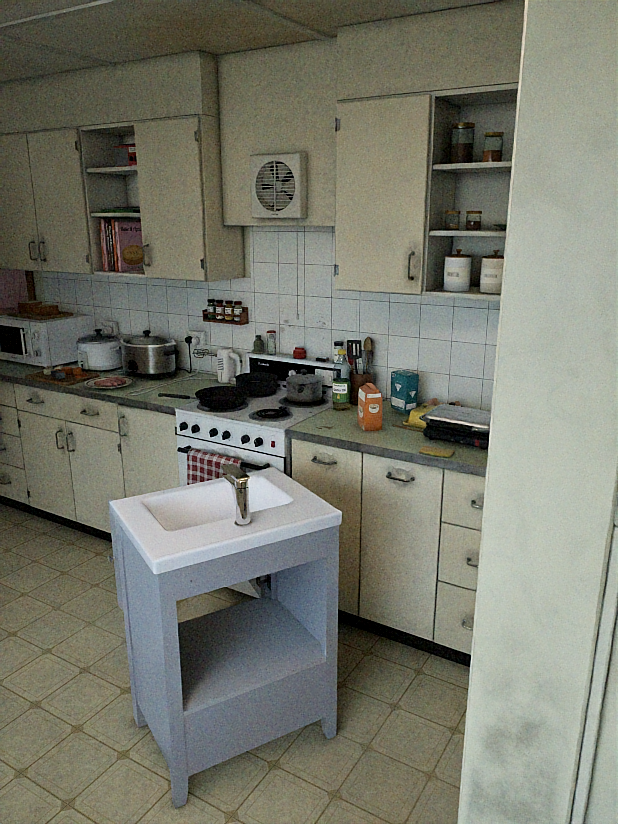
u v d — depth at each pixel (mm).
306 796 2078
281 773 2164
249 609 2465
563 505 569
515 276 543
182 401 3147
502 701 650
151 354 3492
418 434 2670
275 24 2508
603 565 564
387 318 3045
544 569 593
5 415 3802
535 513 584
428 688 2551
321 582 2146
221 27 2547
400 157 2518
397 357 3068
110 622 2968
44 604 3105
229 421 2877
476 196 2702
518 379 563
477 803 698
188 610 3057
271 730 2156
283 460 2777
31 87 3473
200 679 2094
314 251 3157
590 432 542
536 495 580
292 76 2819
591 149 491
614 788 622
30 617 3005
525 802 665
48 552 3584
